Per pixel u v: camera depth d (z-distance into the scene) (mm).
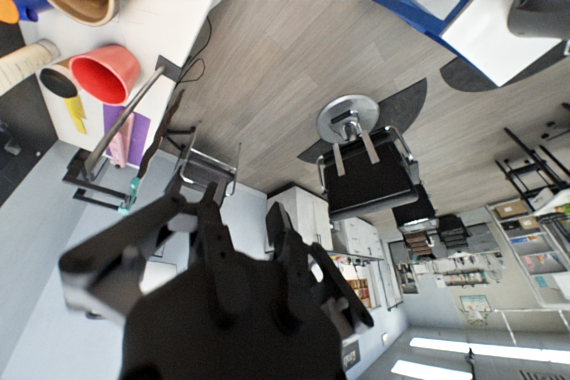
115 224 58
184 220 91
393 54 993
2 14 185
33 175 521
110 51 284
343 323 77
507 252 3930
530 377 1767
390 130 1551
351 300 84
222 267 61
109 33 291
